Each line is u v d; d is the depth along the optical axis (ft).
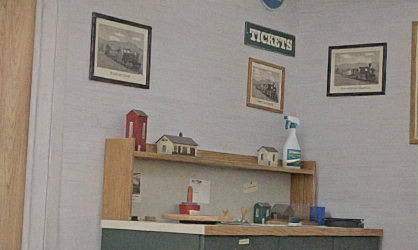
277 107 15.706
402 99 14.964
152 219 12.580
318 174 15.788
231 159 14.514
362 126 15.362
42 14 11.943
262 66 15.384
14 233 11.612
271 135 15.570
